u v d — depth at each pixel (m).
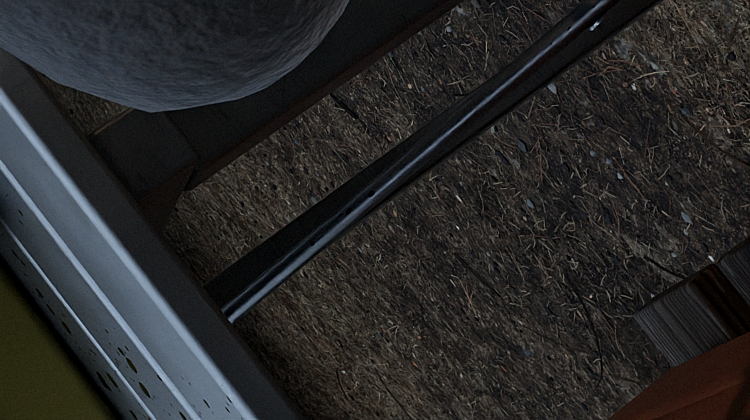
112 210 0.490
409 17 0.559
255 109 0.538
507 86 0.920
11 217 0.569
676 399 0.864
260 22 0.098
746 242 0.942
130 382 0.573
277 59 0.101
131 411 0.602
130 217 0.491
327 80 0.547
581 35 1.185
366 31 0.554
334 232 0.982
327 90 0.560
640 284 1.911
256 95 0.540
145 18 0.095
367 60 0.561
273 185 2.645
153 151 0.509
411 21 0.559
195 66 0.098
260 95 0.540
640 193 1.794
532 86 1.166
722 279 1.009
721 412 0.747
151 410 0.573
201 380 0.498
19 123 0.492
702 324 1.019
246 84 0.102
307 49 0.103
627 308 1.970
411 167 0.953
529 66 0.912
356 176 1.121
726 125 1.599
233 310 1.019
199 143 0.531
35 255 0.574
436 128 0.943
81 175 0.491
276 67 0.102
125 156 0.506
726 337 1.006
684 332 1.042
